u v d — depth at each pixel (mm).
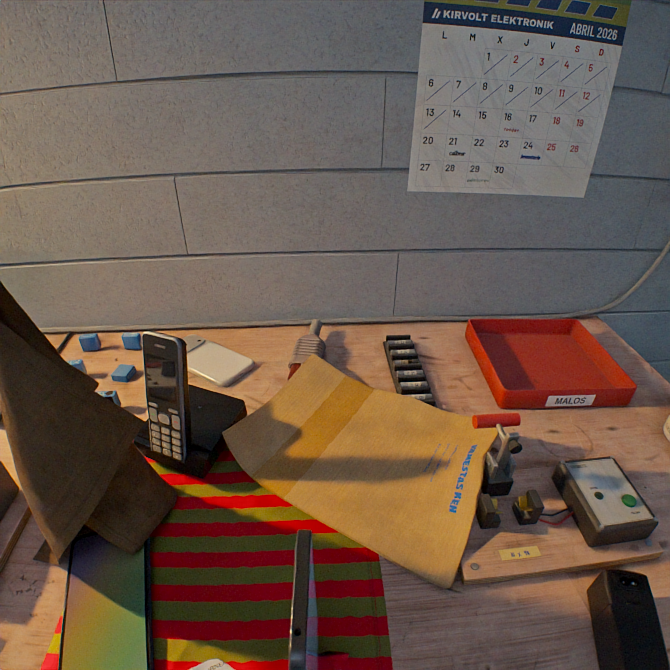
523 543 387
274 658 314
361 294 736
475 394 592
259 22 507
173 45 514
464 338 714
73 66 516
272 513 431
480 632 330
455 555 377
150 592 352
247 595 358
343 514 426
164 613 341
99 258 672
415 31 522
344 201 645
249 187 625
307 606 198
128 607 335
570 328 711
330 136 591
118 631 317
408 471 472
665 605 335
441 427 518
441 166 620
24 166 581
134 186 611
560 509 417
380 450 501
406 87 560
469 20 514
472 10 507
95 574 357
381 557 391
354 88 558
